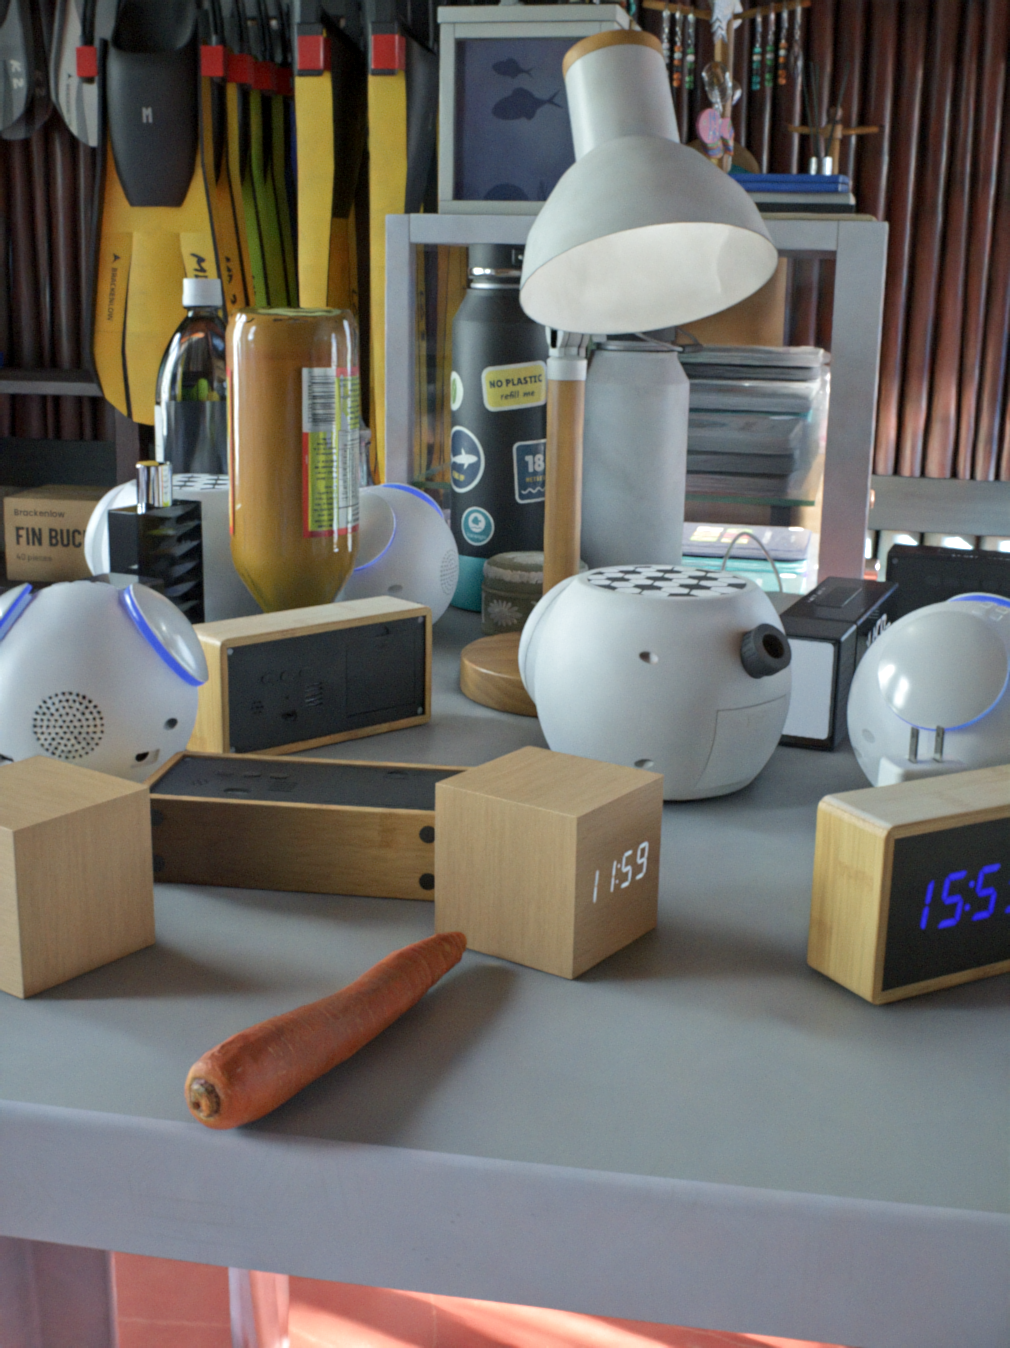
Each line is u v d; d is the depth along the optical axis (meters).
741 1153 0.519
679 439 1.282
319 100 1.821
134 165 1.936
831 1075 0.570
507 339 1.248
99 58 1.914
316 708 0.937
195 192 1.953
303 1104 0.544
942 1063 0.580
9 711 0.780
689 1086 0.561
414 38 1.897
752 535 1.389
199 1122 0.531
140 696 0.790
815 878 0.643
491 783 0.664
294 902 0.716
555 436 1.058
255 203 2.093
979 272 2.551
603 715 0.834
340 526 1.074
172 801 0.723
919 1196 0.495
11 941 0.612
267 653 0.906
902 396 2.698
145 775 0.811
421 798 0.736
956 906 0.631
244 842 0.724
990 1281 0.487
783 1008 0.622
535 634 0.902
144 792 0.650
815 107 1.680
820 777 0.906
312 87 1.819
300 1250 0.529
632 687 0.825
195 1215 0.533
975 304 2.563
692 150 0.908
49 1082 0.554
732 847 0.794
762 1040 0.595
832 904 0.635
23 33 2.588
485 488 1.280
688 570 0.909
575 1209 0.507
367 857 0.718
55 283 2.892
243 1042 0.526
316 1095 0.550
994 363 2.579
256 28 2.175
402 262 1.424
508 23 1.364
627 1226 0.505
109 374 2.017
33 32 2.675
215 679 0.891
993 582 1.200
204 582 1.184
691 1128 0.533
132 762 0.802
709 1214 0.499
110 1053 0.576
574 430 1.056
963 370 2.598
